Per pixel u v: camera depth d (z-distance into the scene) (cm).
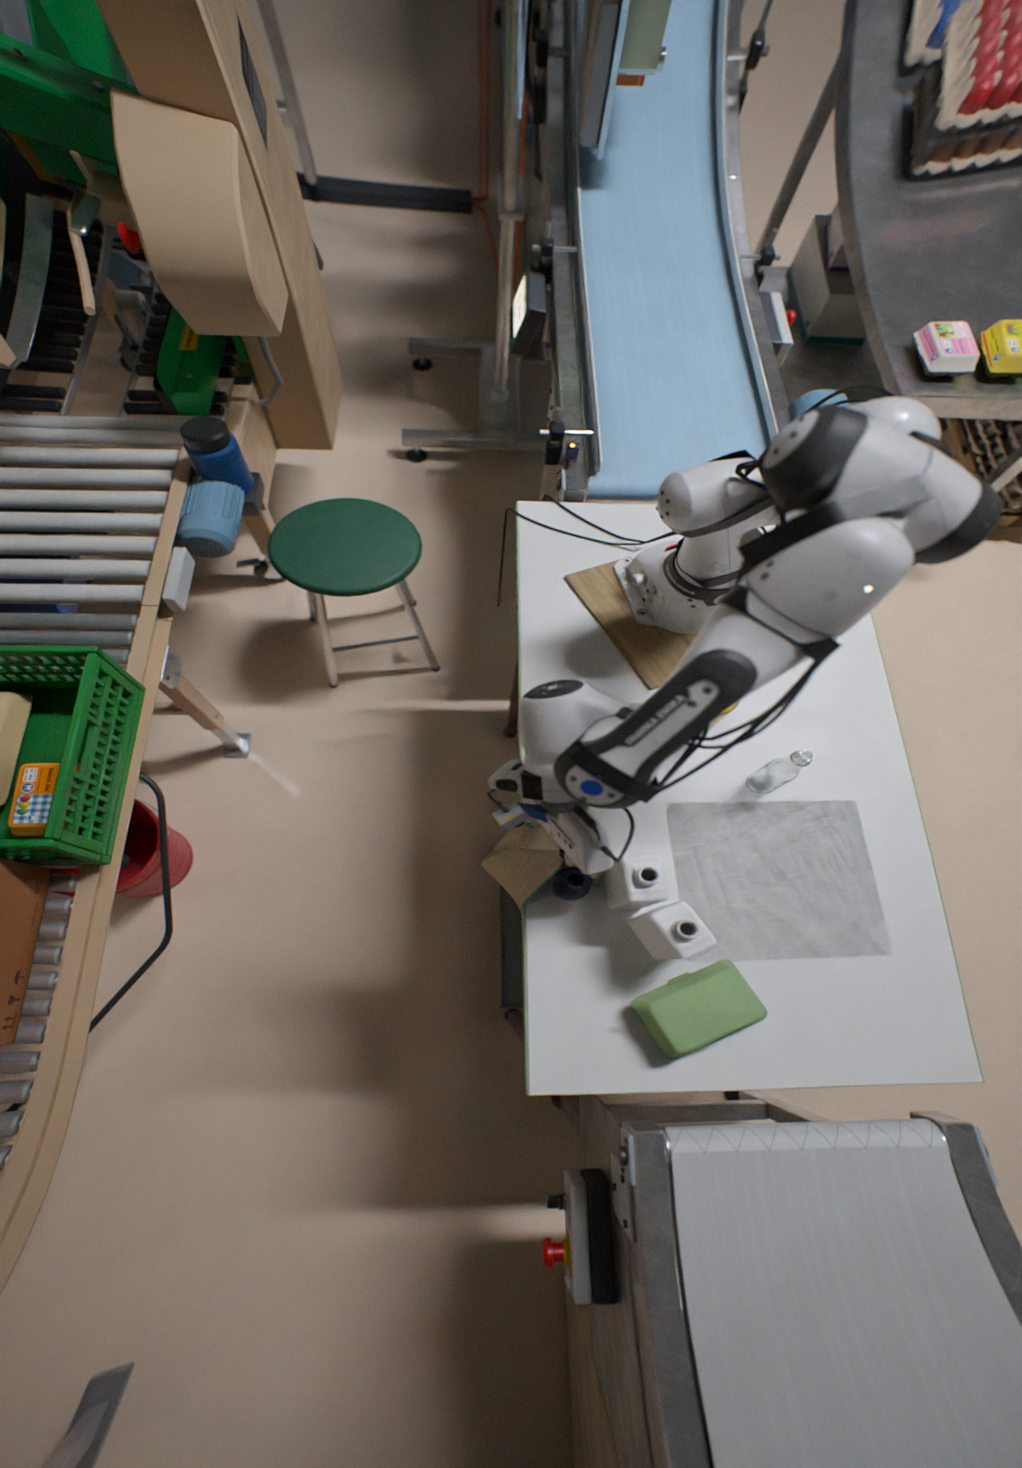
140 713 134.0
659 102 191.4
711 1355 85.4
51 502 155.3
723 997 97.4
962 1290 89.5
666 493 95.8
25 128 141.3
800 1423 84.6
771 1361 85.7
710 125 189.5
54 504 155.7
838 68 223.5
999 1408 86.9
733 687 68.4
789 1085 99.5
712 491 93.3
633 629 128.0
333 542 167.9
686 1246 88.6
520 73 164.9
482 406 247.6
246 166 127.4
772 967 106.0
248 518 193.8
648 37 158.4
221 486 159.2
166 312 181.6
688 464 143.3
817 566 63.7
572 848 92.5
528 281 169.1
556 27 197.5
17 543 149.6
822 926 108.8
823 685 126.3
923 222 190.7
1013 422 231.9
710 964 105.7
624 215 176.2
